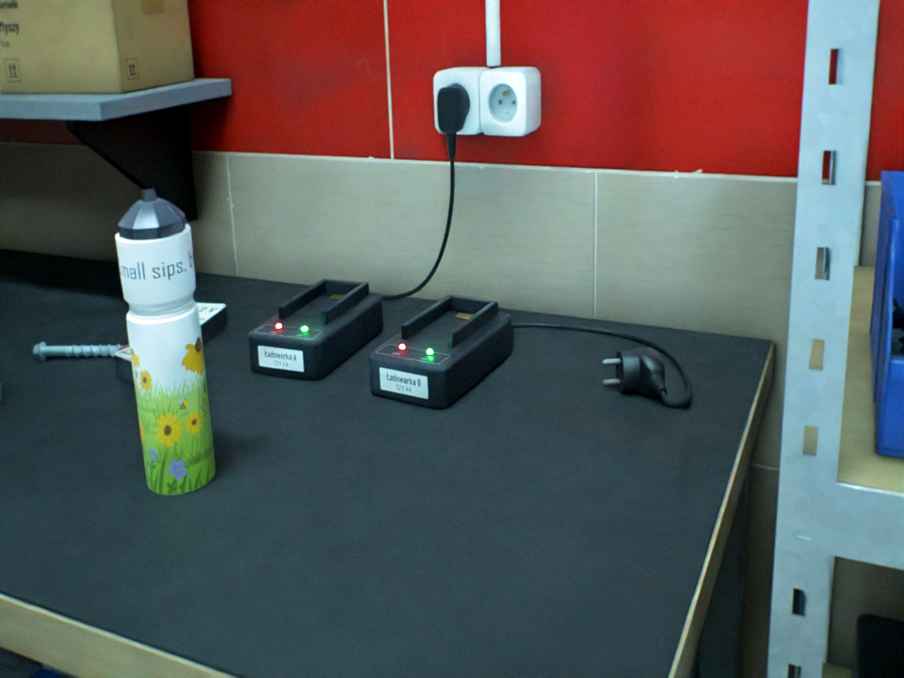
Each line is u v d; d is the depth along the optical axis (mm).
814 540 610
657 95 1084
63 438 915
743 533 1083
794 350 587
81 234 1565
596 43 1101
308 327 1050
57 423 949
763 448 1127
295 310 1100
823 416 589
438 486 796
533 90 1122
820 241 565
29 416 968
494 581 666
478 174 1210
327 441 884
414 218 1269
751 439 912
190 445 797
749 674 1206
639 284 1148
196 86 1282
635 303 1156
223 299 1310
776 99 1027
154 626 635
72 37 1202
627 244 1143
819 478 599
